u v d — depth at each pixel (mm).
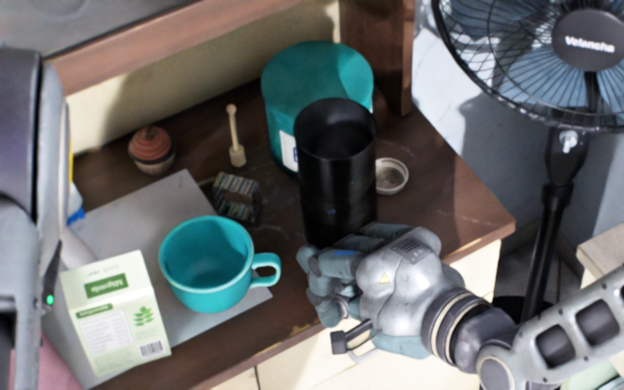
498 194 2339
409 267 1215
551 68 1558
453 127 2066
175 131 1589
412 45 1506
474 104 2050
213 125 1596
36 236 519
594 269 1474
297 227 1495
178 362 1375
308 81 1470
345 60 1493
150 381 1359
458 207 1518
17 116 510
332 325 1359
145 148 1502
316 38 1656
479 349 1167
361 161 1321
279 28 1598
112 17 1131
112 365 1351
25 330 497
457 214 1512
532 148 2280
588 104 1667
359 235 1345
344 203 1369
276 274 1390
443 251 1476
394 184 1538
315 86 1465
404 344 1276
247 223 1498
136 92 1534
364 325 1236
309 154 1304
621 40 1408
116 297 1246
